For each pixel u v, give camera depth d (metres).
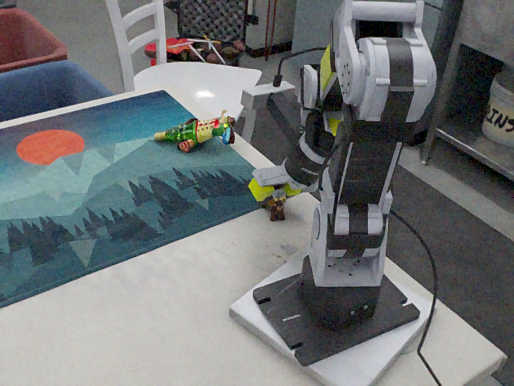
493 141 2.528
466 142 2.507
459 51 2.385
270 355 0.726
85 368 0.695
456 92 2.773
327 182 0.673
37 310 0.761
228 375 0.699
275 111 0.869
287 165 0.862
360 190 0.653
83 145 1.070
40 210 0.918
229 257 0.861
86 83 1.642
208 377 0.695
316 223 0.697
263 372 0.706
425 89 0.536
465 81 2.768
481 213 2.450
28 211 0.914
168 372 0.698
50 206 0.927
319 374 0.692
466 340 0.763
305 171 0.843
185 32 3.380
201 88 2.194
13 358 0.700
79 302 0.776
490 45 2.233
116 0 1.884
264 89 0.873
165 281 0.815
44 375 0.684
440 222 2.378
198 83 2.225
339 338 0.721
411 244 2.259
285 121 0.861
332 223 0.639
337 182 0.604
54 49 1.816
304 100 0.786
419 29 0.589
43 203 0.932
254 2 3.662
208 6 3.270
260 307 0.765
